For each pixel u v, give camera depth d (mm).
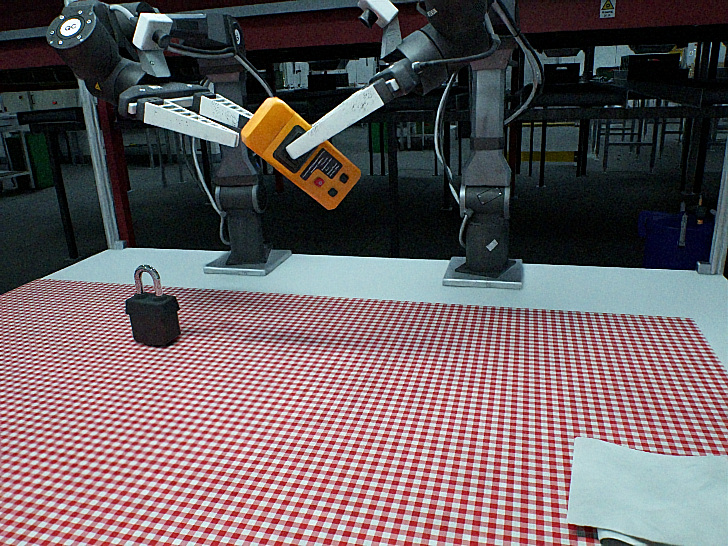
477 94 920
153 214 5121
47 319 904
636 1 2412
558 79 4975
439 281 996
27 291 1037
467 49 570
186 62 4222
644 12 2416
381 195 5474
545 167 6641
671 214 2677
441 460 532
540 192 5297
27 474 535
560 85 4325
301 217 4745
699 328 773
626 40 3682
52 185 6939
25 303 978
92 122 1197
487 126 926
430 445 555
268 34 2932
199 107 670
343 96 3411
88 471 537
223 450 561
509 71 12160
